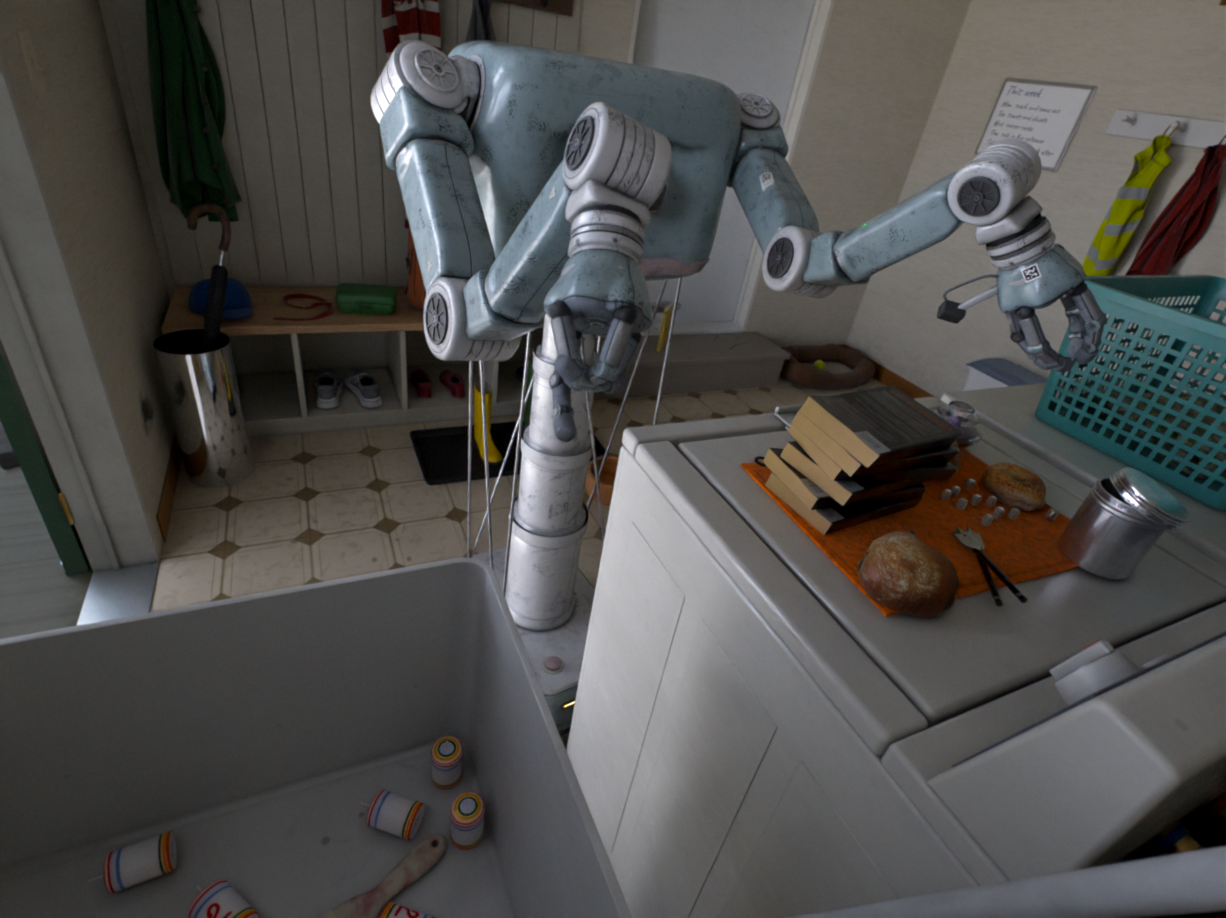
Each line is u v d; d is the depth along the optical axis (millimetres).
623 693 1034
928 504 858
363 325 2229
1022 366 2971
